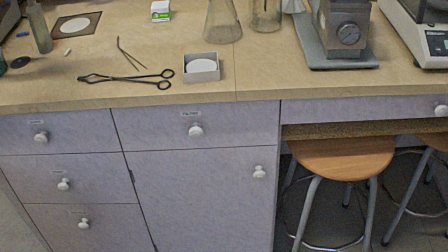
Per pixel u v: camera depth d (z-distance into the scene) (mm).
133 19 1129
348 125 1011
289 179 1396
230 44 993
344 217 1548
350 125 1010
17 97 874
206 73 863
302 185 1684
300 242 1249
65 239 1264
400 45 970
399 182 1661
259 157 1014
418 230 1470
